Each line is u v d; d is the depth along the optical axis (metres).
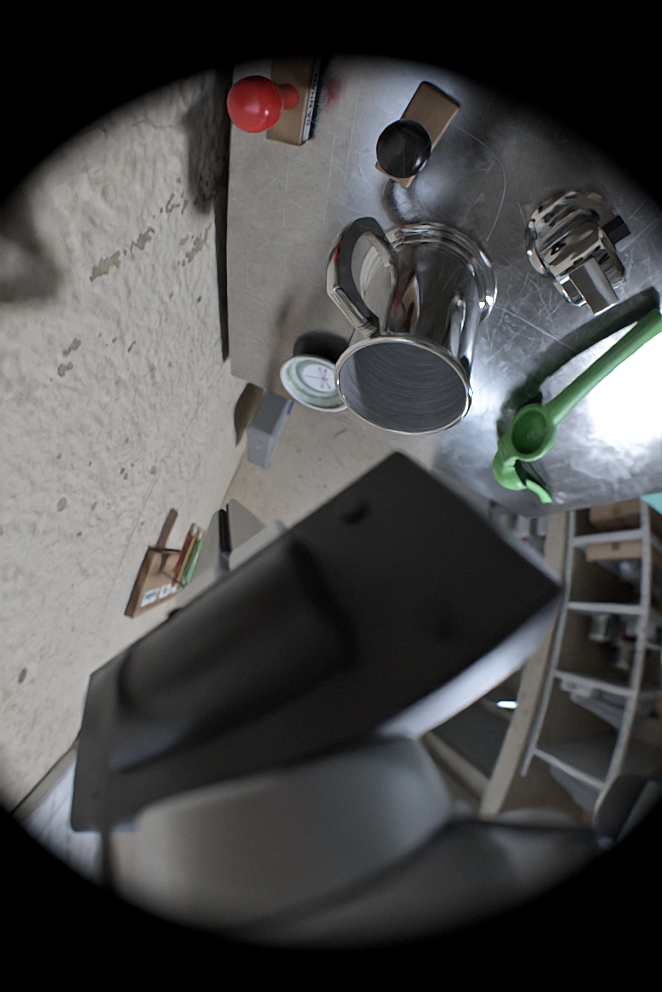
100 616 0.271
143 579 0.359
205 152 0.122
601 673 1.310
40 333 0.097
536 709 1.101
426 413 0.190
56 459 0.145
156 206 0.120
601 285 0.093
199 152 0.117
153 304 0.176
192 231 0.167
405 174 0.085
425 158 0.077
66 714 0.217
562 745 1.036
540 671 1.167
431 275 0.134
